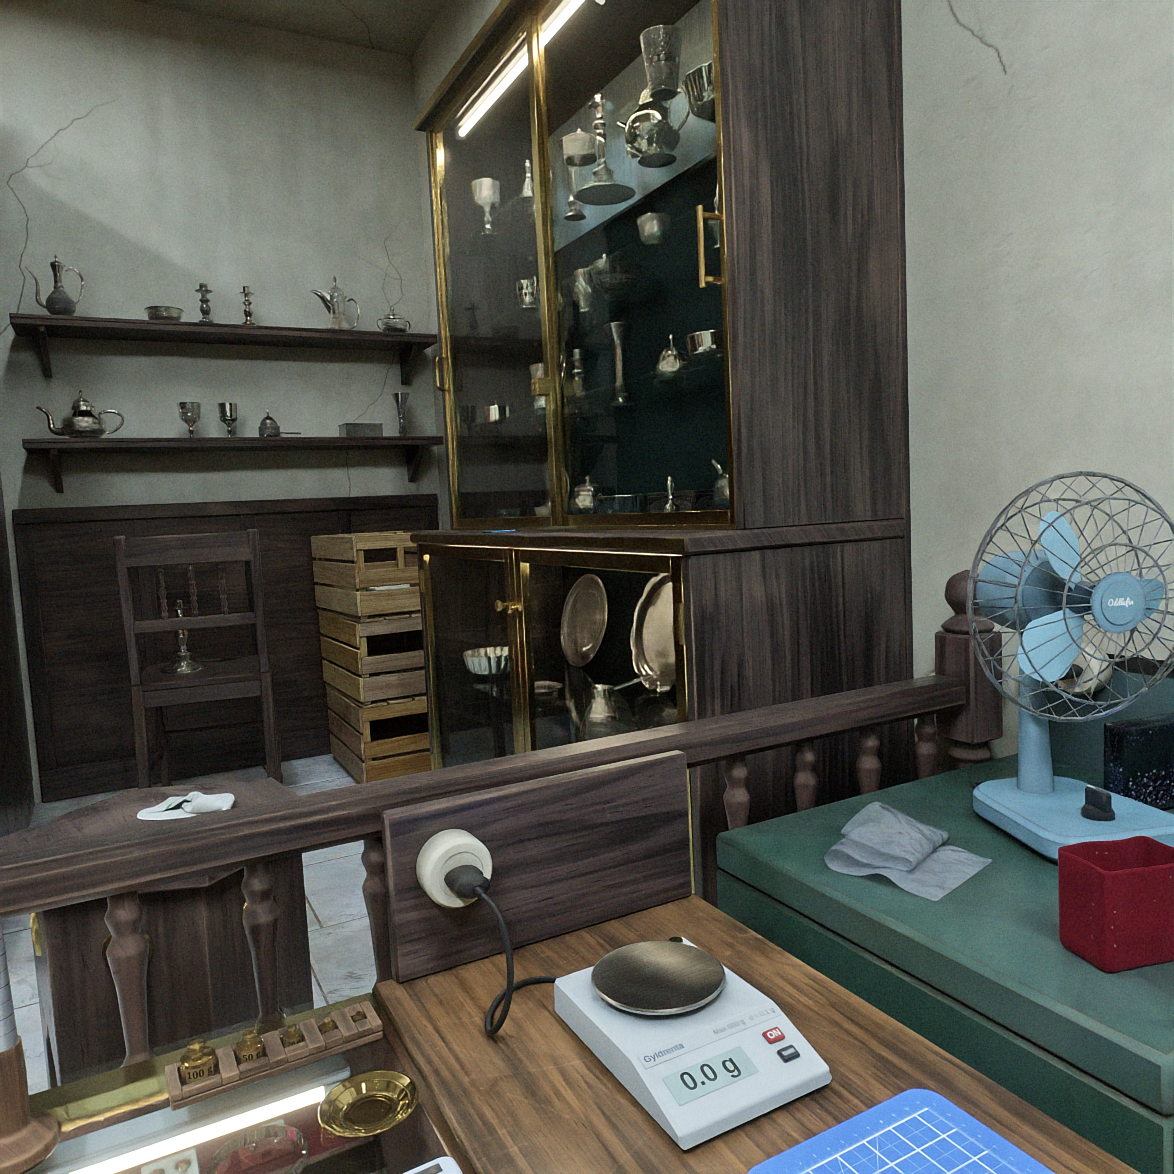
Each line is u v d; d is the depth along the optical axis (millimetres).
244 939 1113
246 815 844
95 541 2995
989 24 1277
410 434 3504
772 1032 698
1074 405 1213
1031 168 1239
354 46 3325
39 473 2919
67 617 2967
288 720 3326
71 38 2899
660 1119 635
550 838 930
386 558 3471
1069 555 955
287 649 3311
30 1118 656
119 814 1233
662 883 1001
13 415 2877
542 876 928
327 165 3301
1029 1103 700
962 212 1342
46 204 2890
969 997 743
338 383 3361
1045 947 756
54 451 2782
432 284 3444
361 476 3421
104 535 3006
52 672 2955
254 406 3224
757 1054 681
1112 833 909
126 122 2985
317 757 3353
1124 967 711
